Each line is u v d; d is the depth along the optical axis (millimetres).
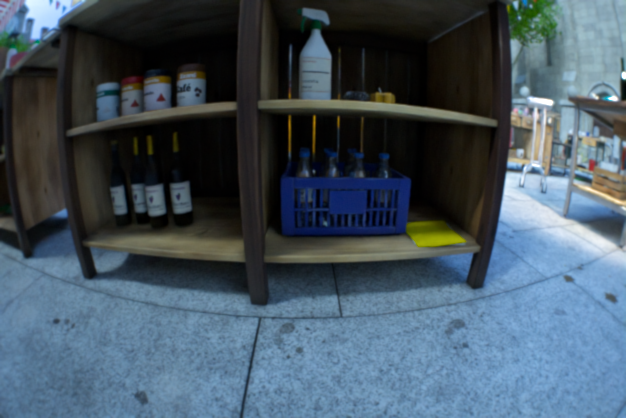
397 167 1216
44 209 771
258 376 452
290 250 686
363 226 762
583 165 3081
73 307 487
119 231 721
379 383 440
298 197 733
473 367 436
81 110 588
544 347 417
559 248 900
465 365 447
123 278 696
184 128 1105
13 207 528
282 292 740
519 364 402
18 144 545
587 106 989
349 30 993
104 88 594
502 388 360
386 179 727
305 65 653
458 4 593
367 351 526
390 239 758
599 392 205
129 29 661
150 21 661
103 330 458
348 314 652
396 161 1208
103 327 468
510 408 308
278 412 376
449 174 920
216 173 1172
